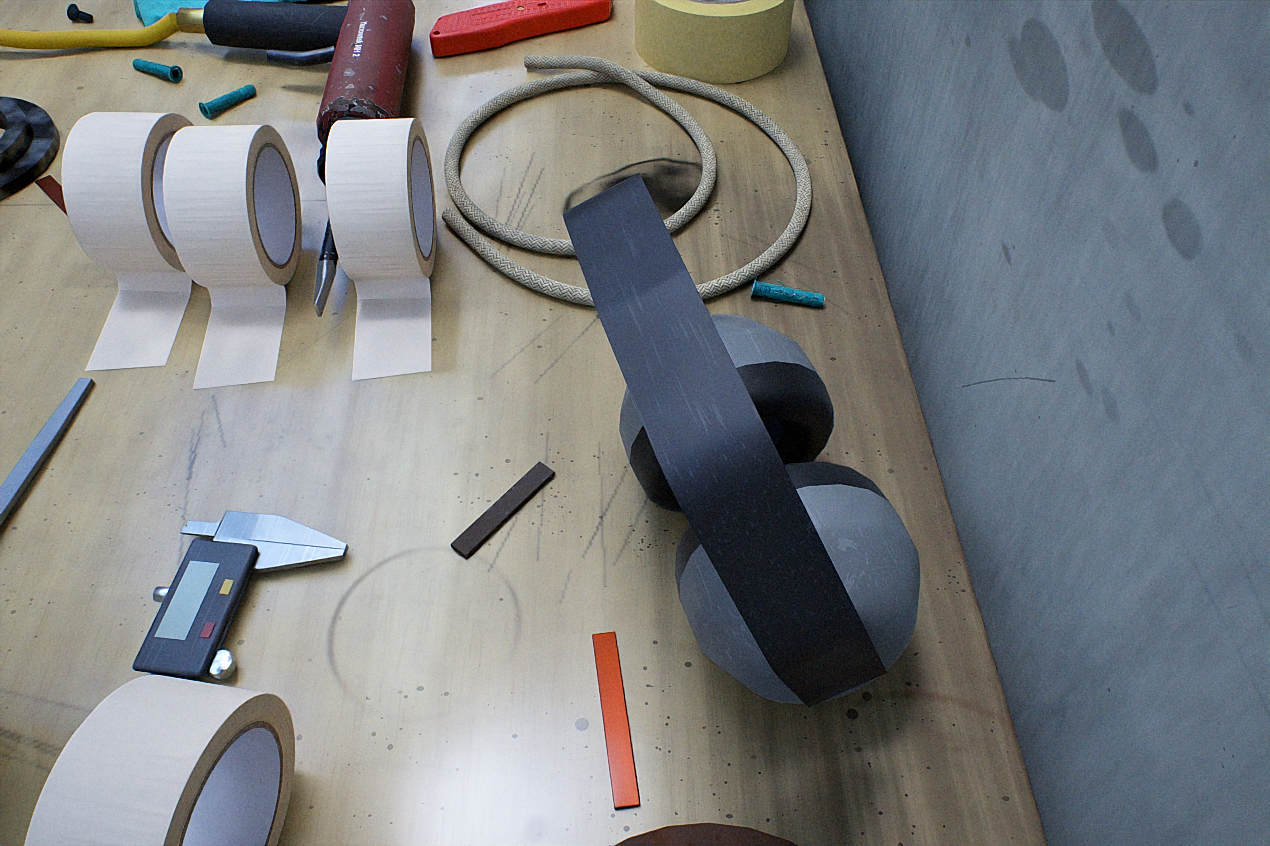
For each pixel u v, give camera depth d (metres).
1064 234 0.411
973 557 0.521
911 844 0.346
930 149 0.580
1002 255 0.476
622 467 0.455
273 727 0.328
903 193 0.634
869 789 0.358
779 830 0.349
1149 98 0.345
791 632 0.274
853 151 0.762
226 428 0.468
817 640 0.276
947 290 0.555
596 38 0.711
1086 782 0.400
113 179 0.476
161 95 0.657
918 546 0.427
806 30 0.721
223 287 0.519
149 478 0.448
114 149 0.478
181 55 0.691
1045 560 0.434
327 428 0.469
